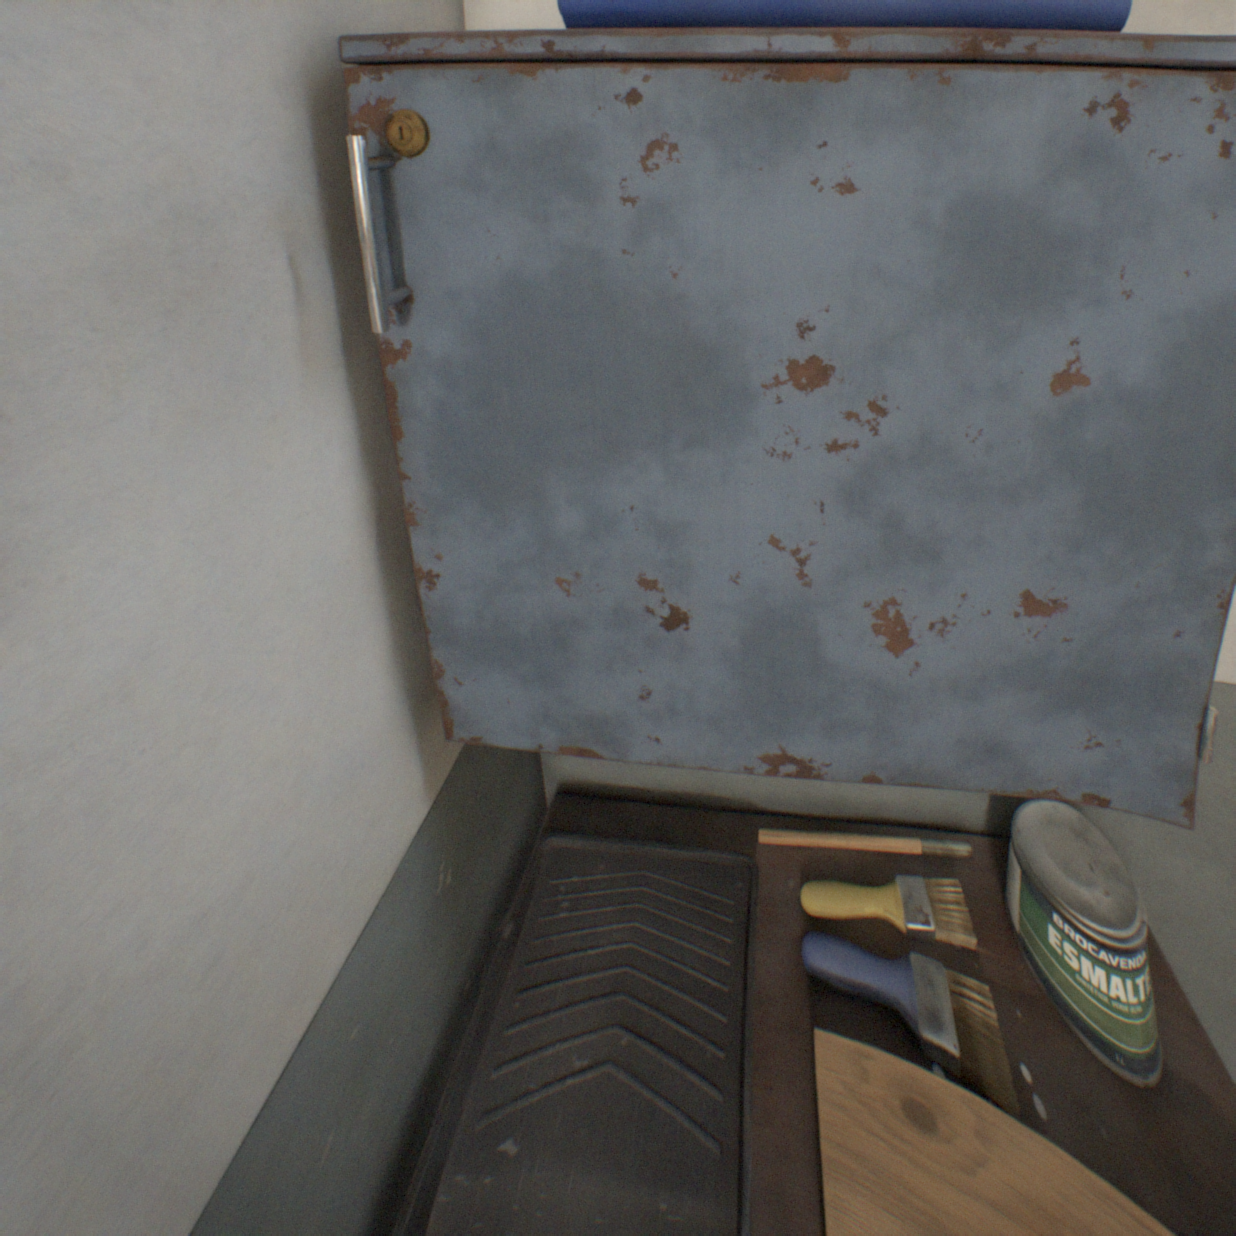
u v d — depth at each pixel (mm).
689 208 493
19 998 405
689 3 464
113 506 369
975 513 538
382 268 529
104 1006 440
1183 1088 823
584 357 534
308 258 510
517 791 932
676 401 536
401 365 551
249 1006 530
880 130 465
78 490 355
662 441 547
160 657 403
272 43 461
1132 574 540
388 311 539
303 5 489
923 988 810
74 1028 432
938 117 459
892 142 467
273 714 485
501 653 625
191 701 425
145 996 458
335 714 549
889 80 456
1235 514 517
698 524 565
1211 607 542
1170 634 552
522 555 591
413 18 635
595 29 467
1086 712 582
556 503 573
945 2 457
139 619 389
